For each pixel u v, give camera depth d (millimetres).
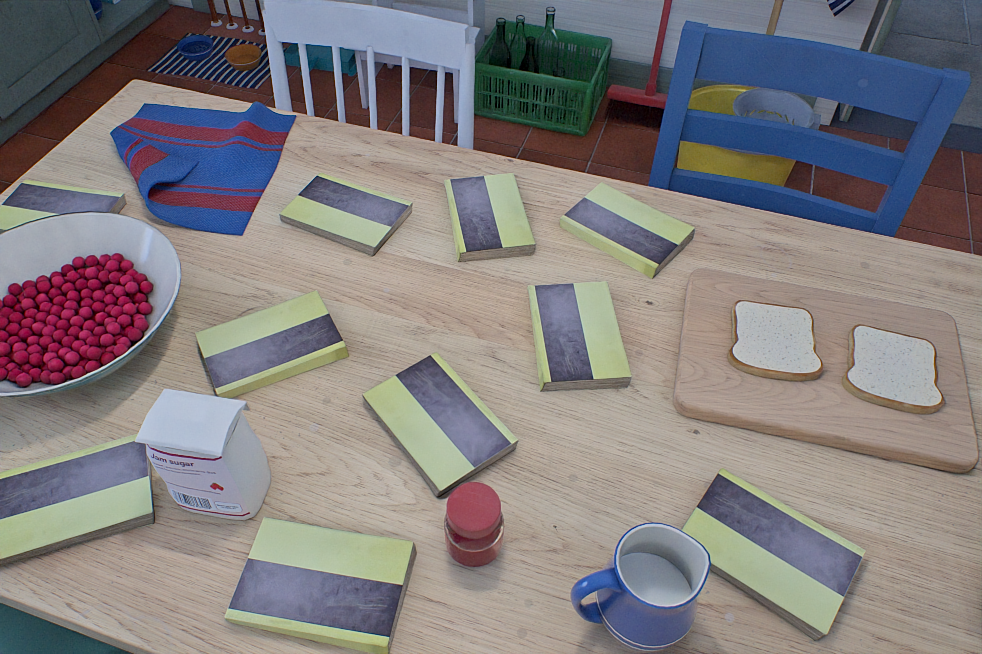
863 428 894
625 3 2552
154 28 3022
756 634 762
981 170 2479
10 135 2558
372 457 889
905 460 884
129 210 1164
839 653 751
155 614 771
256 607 758
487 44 2592
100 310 982
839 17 2373
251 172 1220
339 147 1269
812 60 1155
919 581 798
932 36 3023
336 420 922
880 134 2602
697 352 965
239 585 772
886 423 898
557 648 752
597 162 2493
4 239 1003
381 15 1344
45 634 1067
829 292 1033
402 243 1121
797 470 882
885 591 791
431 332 1012
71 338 944
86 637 1065
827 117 2614
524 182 1213
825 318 1003
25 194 1159
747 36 1160
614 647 753
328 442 902
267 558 791
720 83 2629
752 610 778
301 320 1000
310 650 749
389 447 898
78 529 811
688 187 1346
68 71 2721
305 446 898
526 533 830
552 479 872
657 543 729
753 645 755
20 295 995
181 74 2805
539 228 1144
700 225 1151
